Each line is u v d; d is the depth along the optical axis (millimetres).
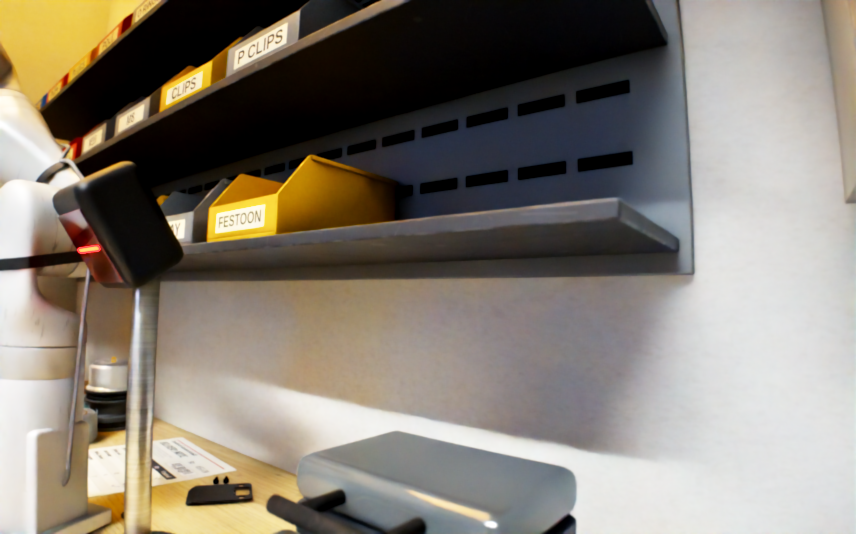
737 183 385
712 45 403
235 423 785
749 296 373
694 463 385
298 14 470
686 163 398
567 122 468
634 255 419
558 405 462
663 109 413
